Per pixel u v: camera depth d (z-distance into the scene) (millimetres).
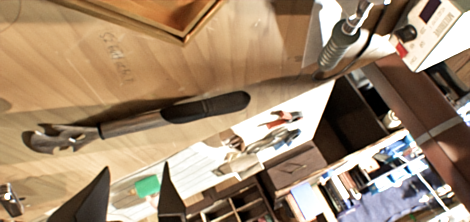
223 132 565
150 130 421
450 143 537
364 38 460
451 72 2831
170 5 223
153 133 432
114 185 578
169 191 248
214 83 388
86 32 243
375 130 2188
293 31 365
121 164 472
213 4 229
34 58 243
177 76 343
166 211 225
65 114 316
